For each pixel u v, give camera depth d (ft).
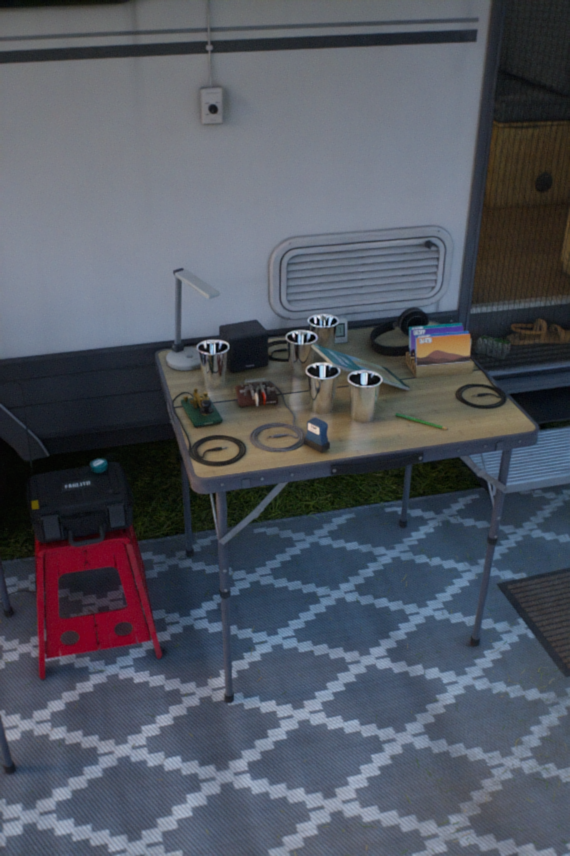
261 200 7.352
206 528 9.182
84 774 6.589
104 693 7.265
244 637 7.828
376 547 8.895
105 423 7.984
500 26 7.072
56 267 7.201
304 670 7.495
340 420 6.633
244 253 7.555
